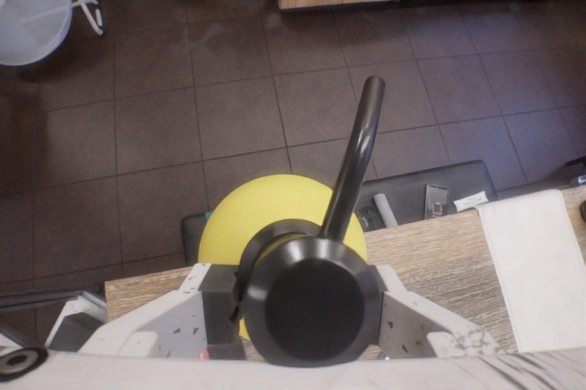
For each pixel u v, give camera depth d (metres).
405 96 1.536
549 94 1.629
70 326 0.929
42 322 1.138
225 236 0.108
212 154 1.375
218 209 0.123
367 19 1.641
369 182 0.947
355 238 0.117
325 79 1.521
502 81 1.618
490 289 0.606
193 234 0.856
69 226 1.242
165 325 0.066
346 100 1.501
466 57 1.636
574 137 1.572
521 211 0.653
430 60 1.608
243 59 1.511
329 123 1.461
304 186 0.121
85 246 1.228
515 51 1.683
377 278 0.083
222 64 1.495
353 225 0.121
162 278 0.560
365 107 0.057
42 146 1.316
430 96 1.550
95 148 1.336
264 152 1.398
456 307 0.592
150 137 1.370
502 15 1.747
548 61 1.690
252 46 1.535
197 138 1.388
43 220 1.237
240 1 1.603
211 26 1.547
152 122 1.389
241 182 1.354
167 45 1.498
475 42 1.670
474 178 0.973
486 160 1.486
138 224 1.270
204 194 1.327
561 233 0.650
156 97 1.422
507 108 1.576
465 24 1.698
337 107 1.487
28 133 1.325
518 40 1.708
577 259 0.638
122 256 1.232
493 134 1.527
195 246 0.848
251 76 1.491
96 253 1.225
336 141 1.441
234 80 1.478
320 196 0.118
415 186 0.949
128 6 1.541
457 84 1.584
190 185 1.331
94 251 1.227
